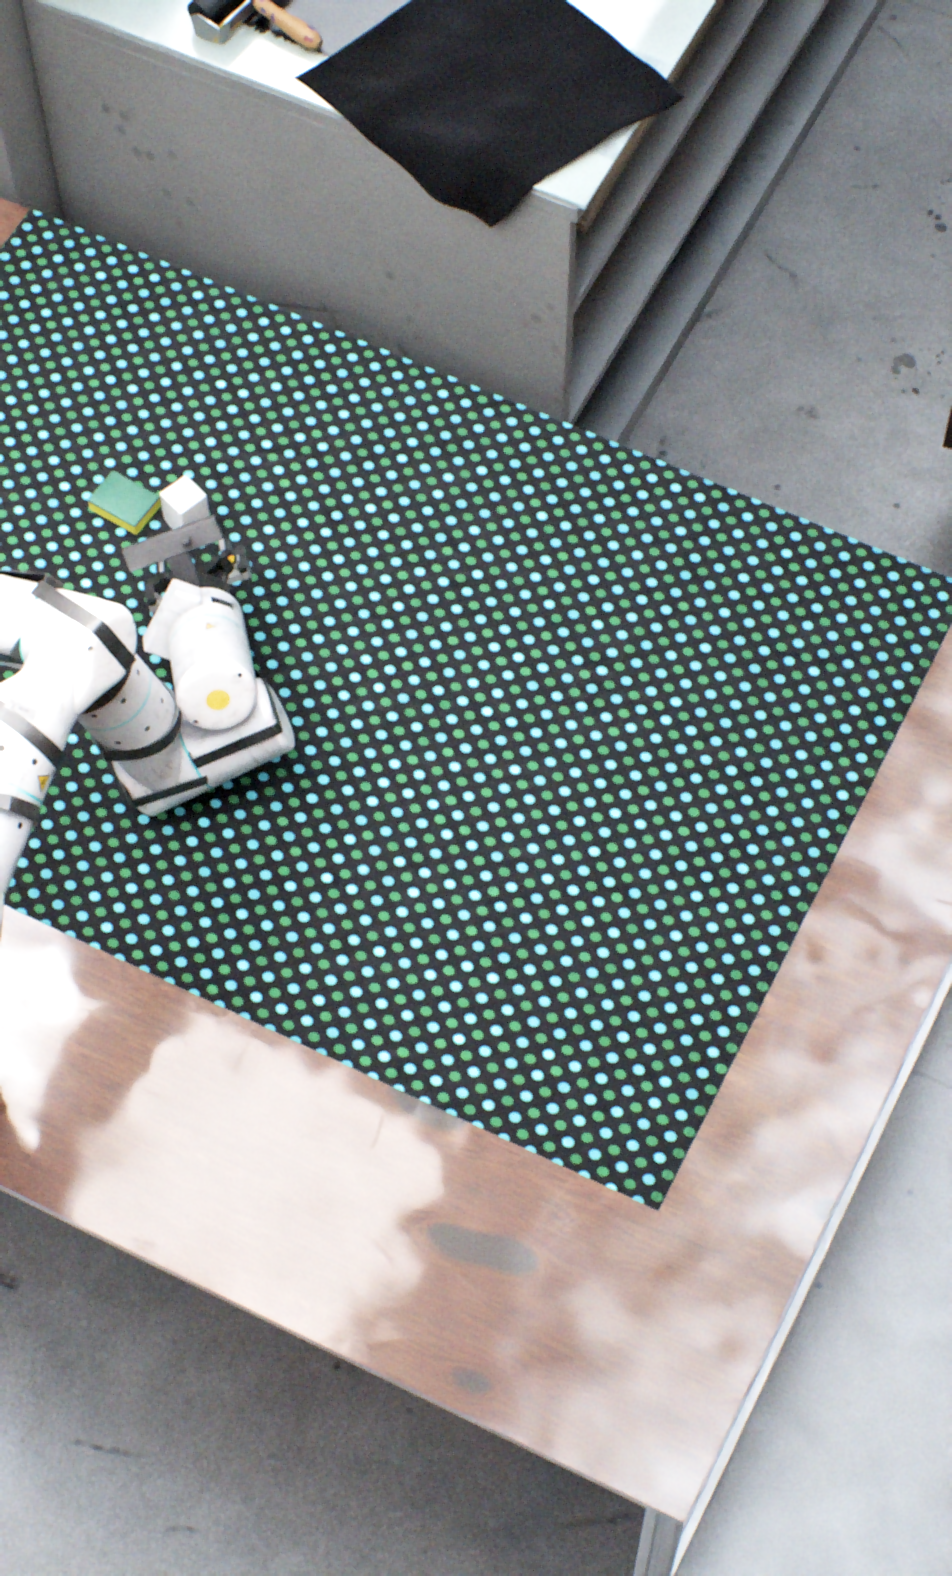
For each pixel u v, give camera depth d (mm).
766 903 3541
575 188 3902
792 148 5051
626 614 3747
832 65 5129
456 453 3874
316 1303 3295
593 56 4010
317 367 3946
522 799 3614
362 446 3881
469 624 3741
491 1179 3367
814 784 3622
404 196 4058
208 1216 3347
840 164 5087
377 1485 3940
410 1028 3462
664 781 3626
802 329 4907
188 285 4018
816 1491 3932
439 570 3782
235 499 3840
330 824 3598
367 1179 3368
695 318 4892
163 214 4386
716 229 4945
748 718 3670
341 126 3992
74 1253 4106
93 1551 3897
